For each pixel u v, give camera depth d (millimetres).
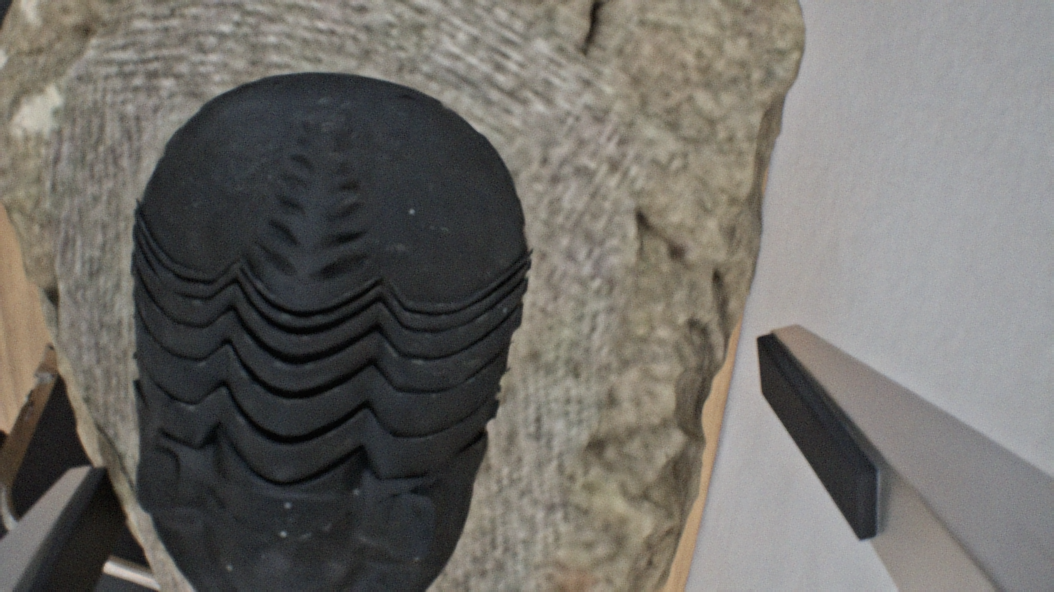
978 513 66
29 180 93
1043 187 216
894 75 282
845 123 312
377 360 82
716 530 413
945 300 259
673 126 91
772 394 107
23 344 323
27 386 330
